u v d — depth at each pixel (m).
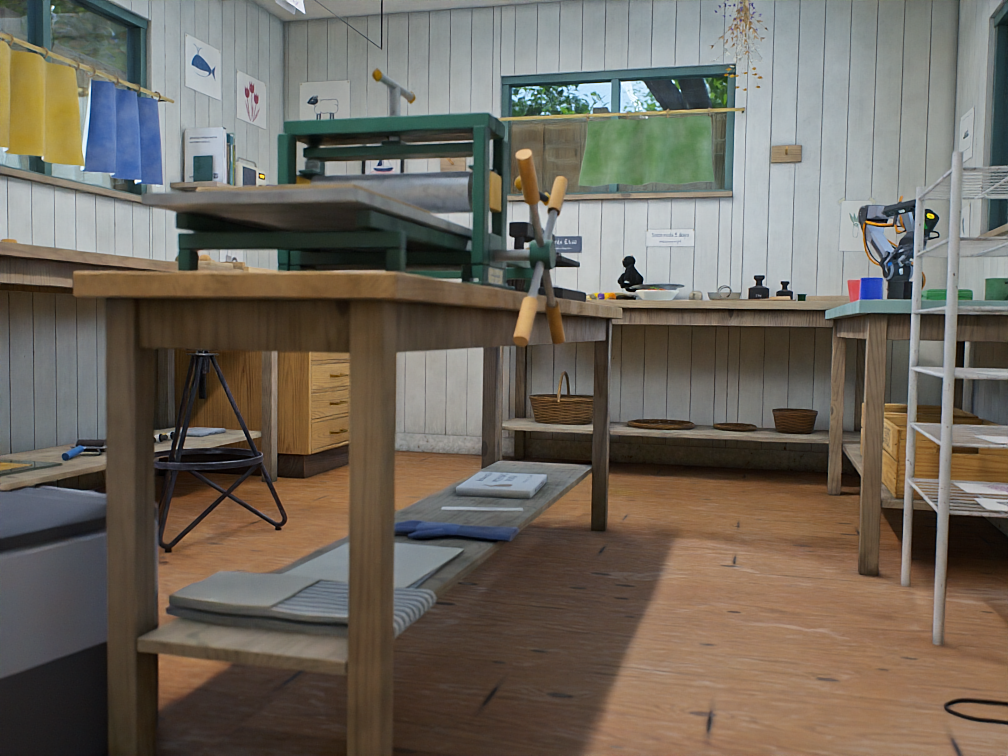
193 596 1.533
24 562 1.361
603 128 4.861
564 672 1.925
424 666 1.946
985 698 1.821
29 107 3.423
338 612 1.476
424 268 1.894
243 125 4.972
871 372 2.701
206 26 4.621
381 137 1.909
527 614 2.309
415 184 1.866
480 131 1.779
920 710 1.759
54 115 3.579
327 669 1.354
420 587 1.735
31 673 1.378
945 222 4.531
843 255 4.656
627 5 4.861
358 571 1.335
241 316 1.375
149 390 1.449
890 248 3.376
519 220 5.059
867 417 2.710
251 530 3.197
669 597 2.475
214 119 4.711
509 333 2.005
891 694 1.834
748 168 4.749
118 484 1.428
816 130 4.658
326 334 1.343
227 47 4.805
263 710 1.713
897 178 4.576
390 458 1.346
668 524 3.401
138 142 3.994
